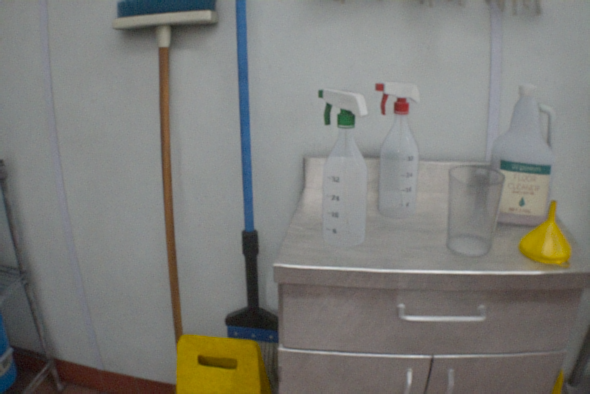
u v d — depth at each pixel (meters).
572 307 0.833
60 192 1.463
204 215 1.388
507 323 0.872
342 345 0.956
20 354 1.779
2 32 1.335
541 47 1.062
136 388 1.678
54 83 1.353
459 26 1.095
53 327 1.673
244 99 1.167
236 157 1.315
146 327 1.567
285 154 1.286
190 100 1.289
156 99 1.307
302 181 1.300
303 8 1.159
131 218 1.440
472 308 0.877
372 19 1.135
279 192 1.322
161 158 1.266
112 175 1.407
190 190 1.372
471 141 1.178
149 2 1.179
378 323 0.924
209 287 1.462
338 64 1.187
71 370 1.729
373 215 1.098
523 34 1.063
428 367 0.937
